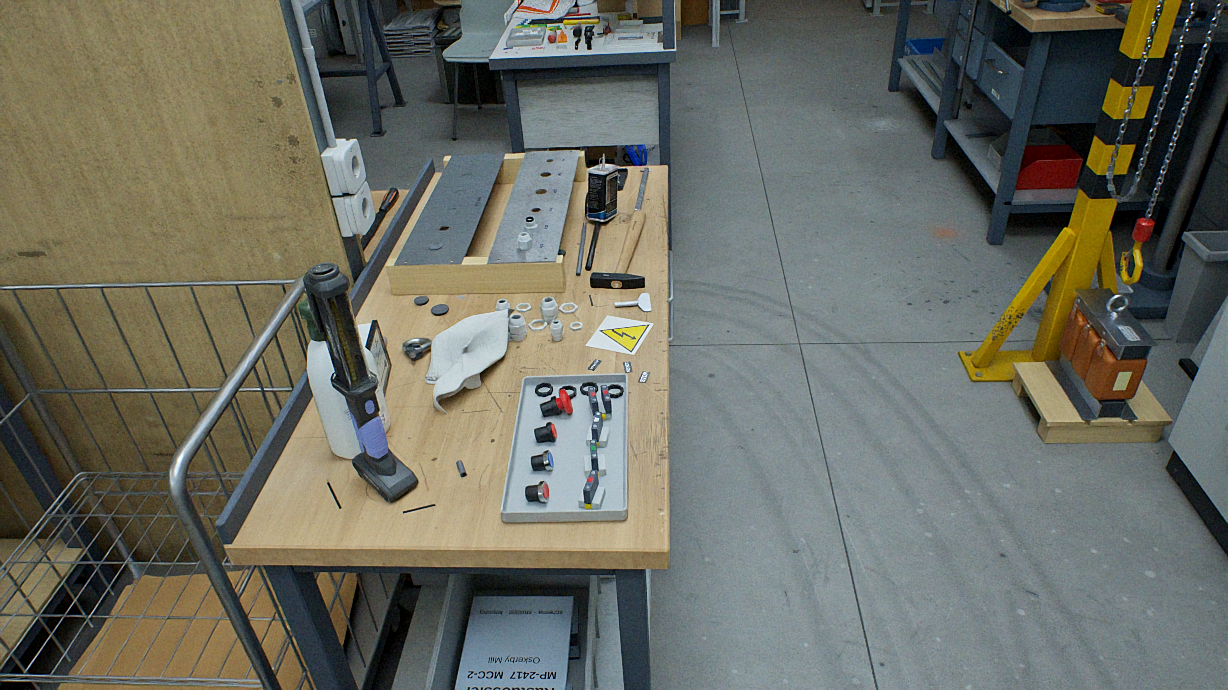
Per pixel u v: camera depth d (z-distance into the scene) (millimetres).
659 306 1552
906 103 4817
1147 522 2213
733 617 2051
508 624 1738
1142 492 2300
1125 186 3368
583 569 1156
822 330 3022
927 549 2185
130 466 1988
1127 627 1962
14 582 1629
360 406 1115
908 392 2709
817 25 6242
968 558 2153
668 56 2881
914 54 5224
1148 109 3139
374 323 1385
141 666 1799
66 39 1407
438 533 1126
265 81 1426
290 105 1448
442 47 5092
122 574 2227
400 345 1500
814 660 1942
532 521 1127
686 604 2091
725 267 3429
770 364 2876
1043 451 2452
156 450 1952
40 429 1937
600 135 3144
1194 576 2066
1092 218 2420
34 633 1883
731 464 2488
